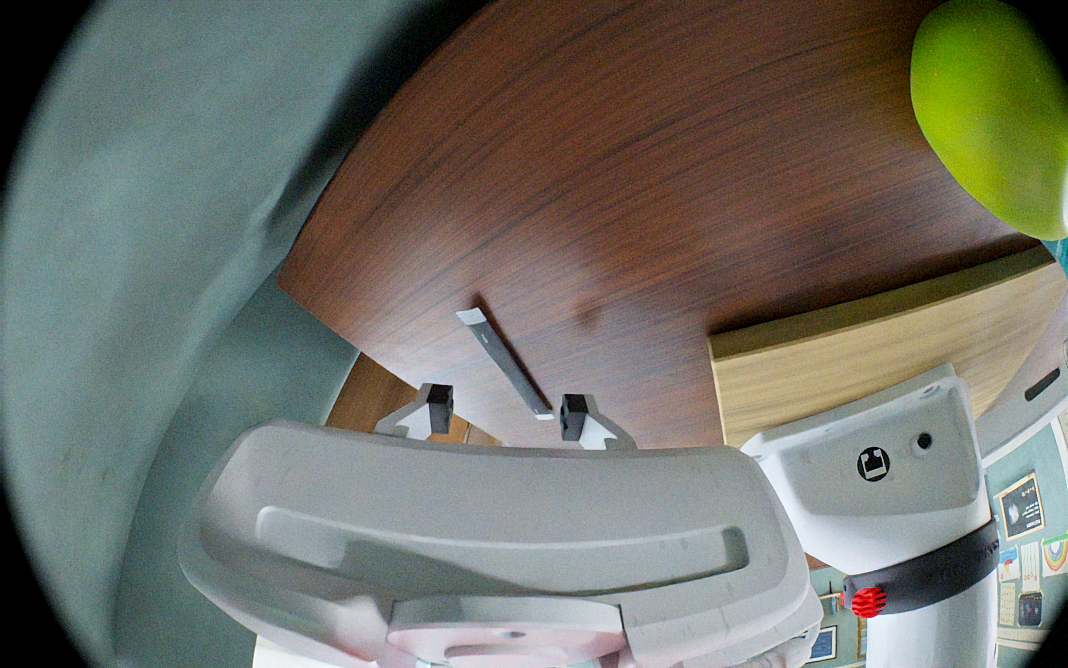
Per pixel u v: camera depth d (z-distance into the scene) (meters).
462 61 0.074
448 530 0.076
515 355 0.181
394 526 0.073
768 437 0.182
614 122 0.086
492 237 0.124
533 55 0.073
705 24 0.059
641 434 0.241
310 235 0.129
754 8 0.051
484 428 0.265
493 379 0.203
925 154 0.061
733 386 0.152
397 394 0.666
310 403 0.239
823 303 0.124
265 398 0.206
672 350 0.162
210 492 0.055
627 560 0.077
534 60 0.074
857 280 0.110
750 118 0.076
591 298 0.143
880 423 0.148
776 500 0.095
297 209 0.174
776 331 0.131
